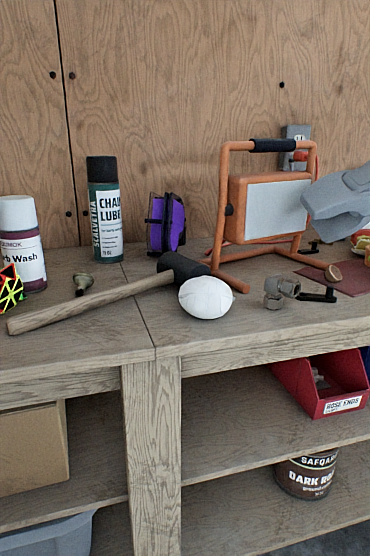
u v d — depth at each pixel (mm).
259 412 877
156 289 685
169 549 704
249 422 846
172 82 876
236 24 869
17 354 483
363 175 643
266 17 882
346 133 1049
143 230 987
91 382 568
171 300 640
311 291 679
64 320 571
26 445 643
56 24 857
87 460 747
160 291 676
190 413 873
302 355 670
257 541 877
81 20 784
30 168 859
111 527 908
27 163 853
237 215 674
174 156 939
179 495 658
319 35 931
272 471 1059
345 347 694
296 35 915
